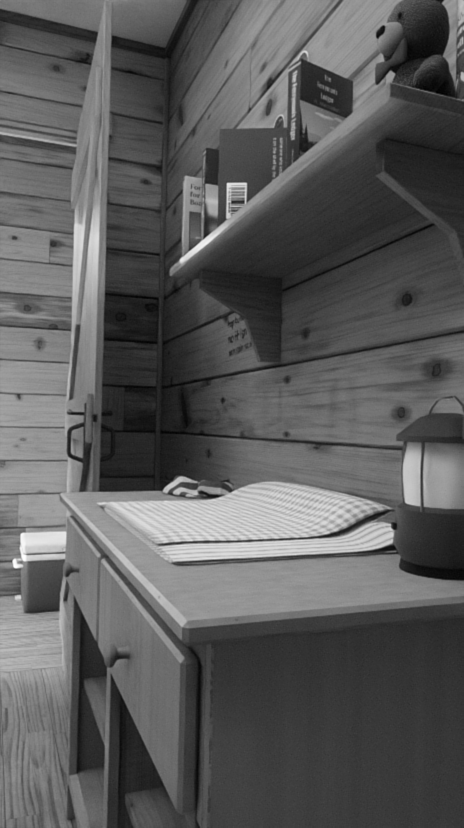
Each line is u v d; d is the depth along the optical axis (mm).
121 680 850
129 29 2469
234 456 1788
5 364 3420
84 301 1998
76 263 2327
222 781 578
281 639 600
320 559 823
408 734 649
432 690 660
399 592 665
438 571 730
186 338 2266
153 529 920
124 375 2540
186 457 2225
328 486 1288
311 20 1419
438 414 764
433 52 850
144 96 2580
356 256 1222
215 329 1972
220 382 1916
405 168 788
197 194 1487
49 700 2143
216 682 577
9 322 3429
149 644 712
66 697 2170
